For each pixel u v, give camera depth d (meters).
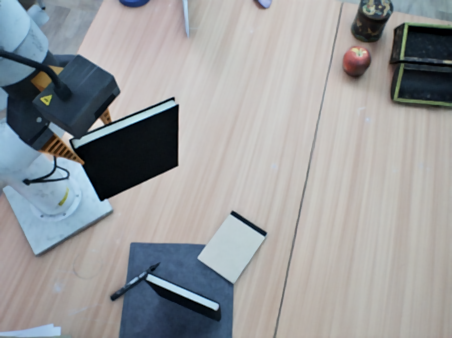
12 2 0.383
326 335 0.950
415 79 1.204
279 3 1.366
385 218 1.065
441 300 0.982
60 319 0.964
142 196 1.088
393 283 0.998
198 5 1.362
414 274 1.007
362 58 1.185
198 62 1.267
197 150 1.144
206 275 1.003
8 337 0.905
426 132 1.169
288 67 1.260
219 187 1.099
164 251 1.026
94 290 0.990
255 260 1.020
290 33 1.314
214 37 1.307
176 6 1.360
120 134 0.569
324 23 1.332
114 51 1.284
